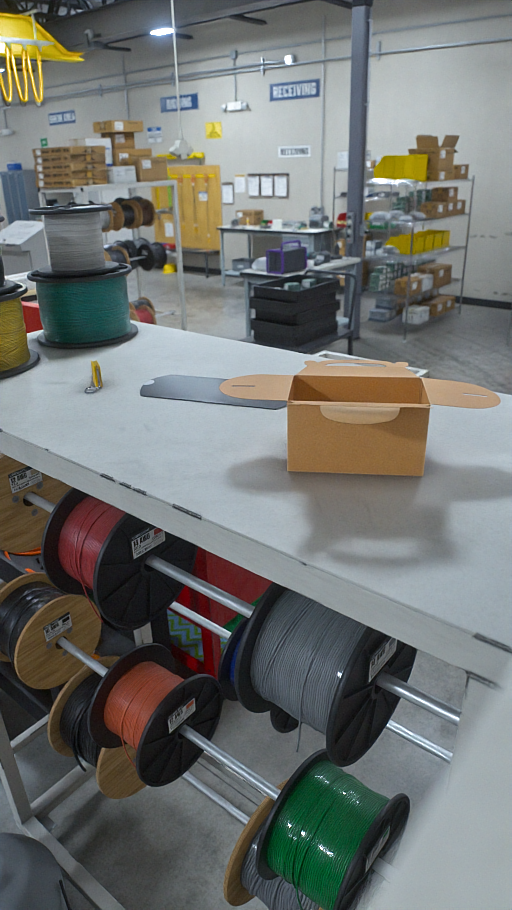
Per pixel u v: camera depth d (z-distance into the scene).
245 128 9.473
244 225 9.648
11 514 1.222
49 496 1.283
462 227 7.951
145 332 1.359
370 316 7.062
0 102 13.067
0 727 1.569
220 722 2.242
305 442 0.721
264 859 0.953
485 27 6.935
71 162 5.209
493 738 0.102
